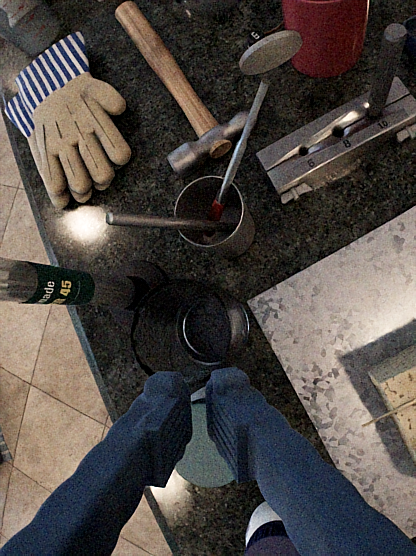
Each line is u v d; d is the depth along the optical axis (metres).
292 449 0.099
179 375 0.145
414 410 0.215
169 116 0.371
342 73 0.317
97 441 1.377
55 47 0.399
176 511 0.326
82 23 0.432
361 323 0.289
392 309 0.283
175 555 0.335
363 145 0.281
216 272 0.337
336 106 0.316
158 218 0.247
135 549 1.281
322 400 0.293
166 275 0.354
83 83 0.375
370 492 0.272
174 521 0.325
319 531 0.072
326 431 0.289
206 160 0.352
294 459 0.095
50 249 0.417
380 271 0.288
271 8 0.347
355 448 0.280
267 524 0.260
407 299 0.279
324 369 0.295
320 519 0.073
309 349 0.301
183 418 0.140
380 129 0.273
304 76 0.328
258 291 0.322
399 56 0.200
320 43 0.275
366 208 0.299
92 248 0.386
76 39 0.391
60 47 0.394
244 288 0.327
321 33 0.262
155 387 0.137
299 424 0.299
